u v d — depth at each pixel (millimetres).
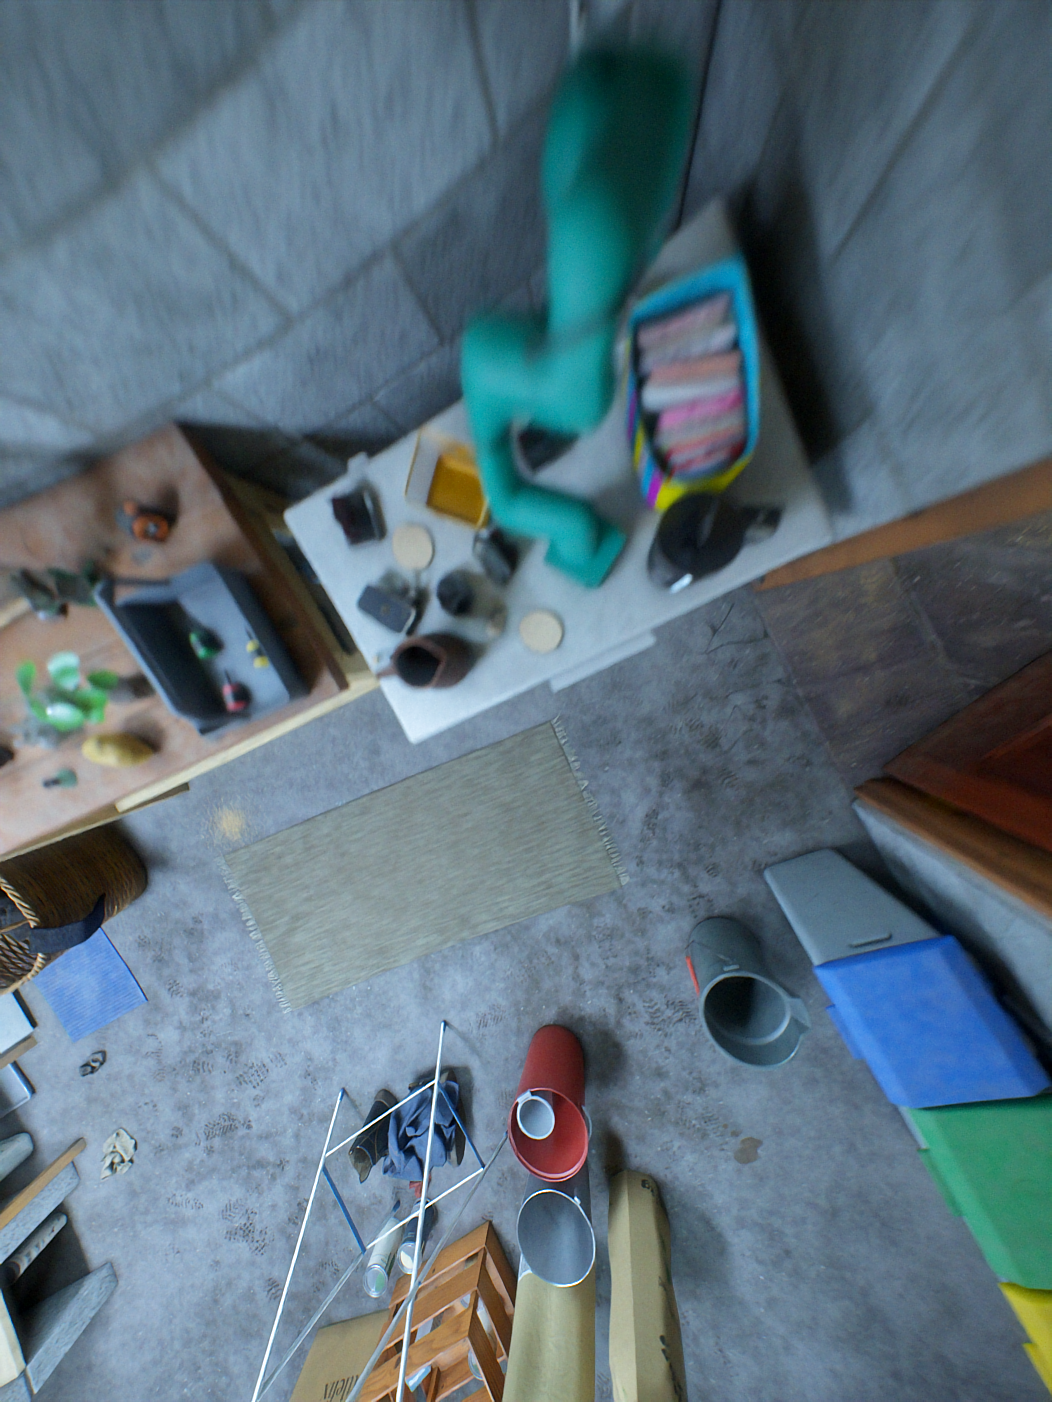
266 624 973
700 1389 2119
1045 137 507
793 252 813
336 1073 2219
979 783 1371
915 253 633
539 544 921
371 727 1970
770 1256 2012
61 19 575
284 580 1015
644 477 807
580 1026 2018
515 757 1888
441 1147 1994
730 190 918
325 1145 2084
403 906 2058
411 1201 2235
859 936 1336
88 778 1109
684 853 1845
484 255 931
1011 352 576
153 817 2171
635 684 1775
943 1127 1299
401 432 1263
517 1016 2057
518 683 970
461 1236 2217
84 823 1797
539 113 797
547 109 798
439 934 2055
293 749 2037
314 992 2179
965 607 1592
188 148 665
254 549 984
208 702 1015
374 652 1008
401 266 878
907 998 1266
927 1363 1966
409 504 949
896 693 1652
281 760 2052
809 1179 1949
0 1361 2240
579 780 1867
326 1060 2218
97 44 591
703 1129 1991
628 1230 1912
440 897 2027
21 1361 2249
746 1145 1970
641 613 910
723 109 880
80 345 808
